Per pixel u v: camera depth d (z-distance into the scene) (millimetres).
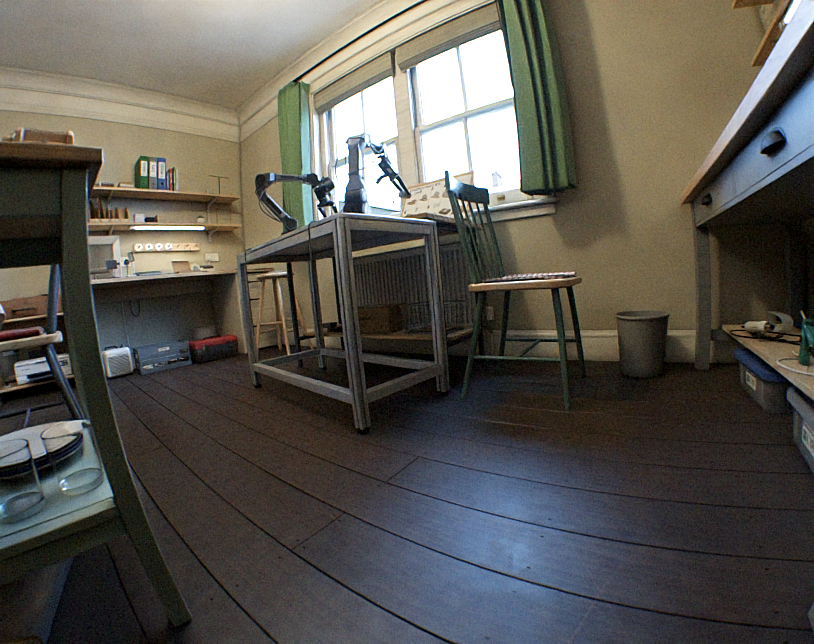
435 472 836
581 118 1540
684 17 1122
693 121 1233
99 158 312
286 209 2707
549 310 1807
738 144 567
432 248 1352
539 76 1443
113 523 328
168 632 348
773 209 733
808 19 190
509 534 574
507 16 1501
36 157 251
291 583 481
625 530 518
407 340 2367
